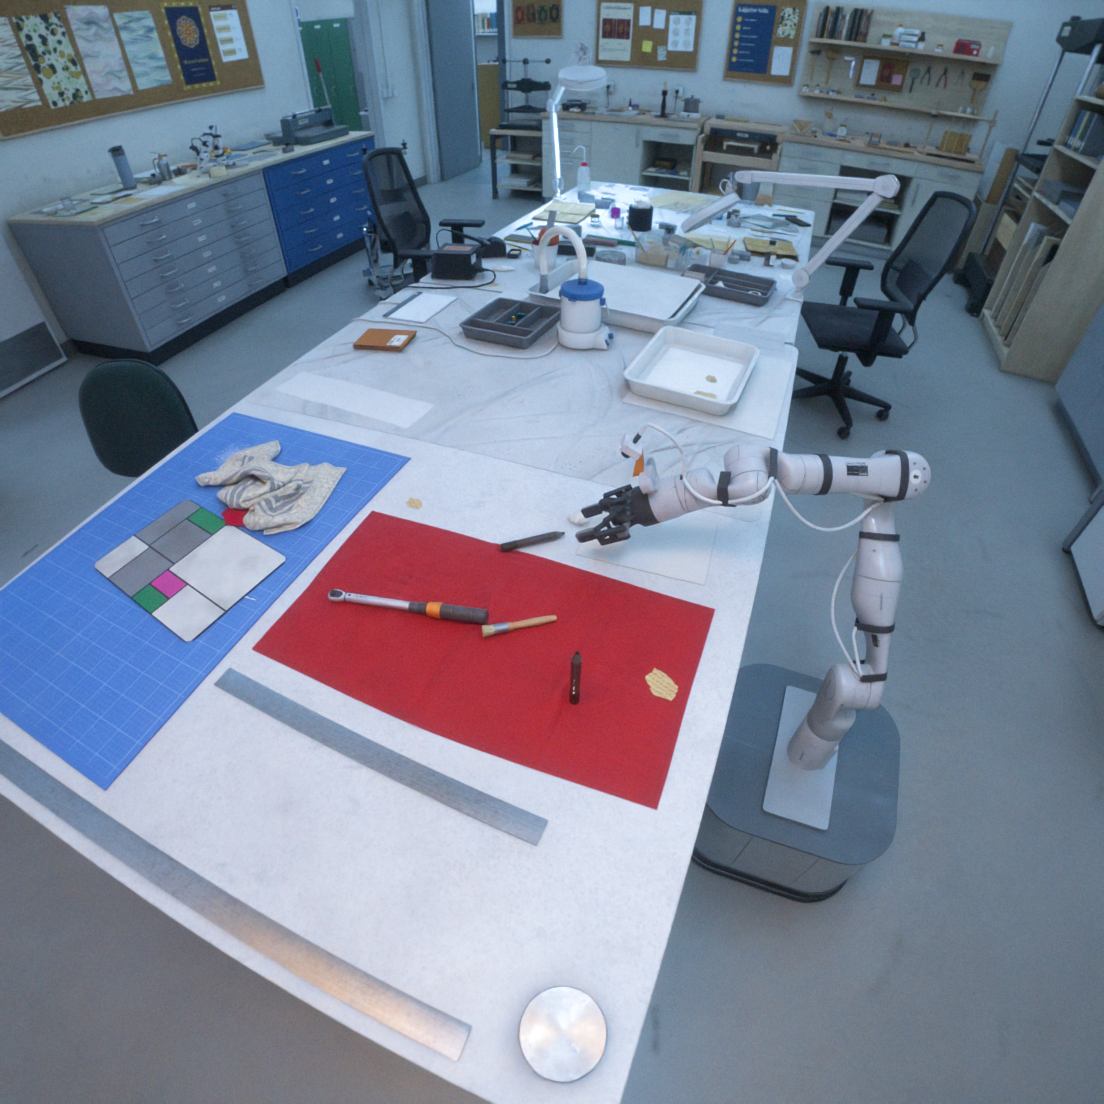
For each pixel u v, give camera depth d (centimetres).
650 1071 112.0
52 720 87.7
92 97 313.4
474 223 305.4
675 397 152.5
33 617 103.0
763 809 124.0
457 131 666.8
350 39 635.4
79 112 309.8
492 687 95.3
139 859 73.2
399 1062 112.7
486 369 168.5
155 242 306.8
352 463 136.8
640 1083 110.5
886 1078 108.8
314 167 398.4
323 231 429.1
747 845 126.1
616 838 78.2
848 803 125.0
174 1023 115.0
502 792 82.9
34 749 84.2
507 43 534.2
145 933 127.8
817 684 147.6
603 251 233.5
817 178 182.8
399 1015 62.2
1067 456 276.1
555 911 71.4
